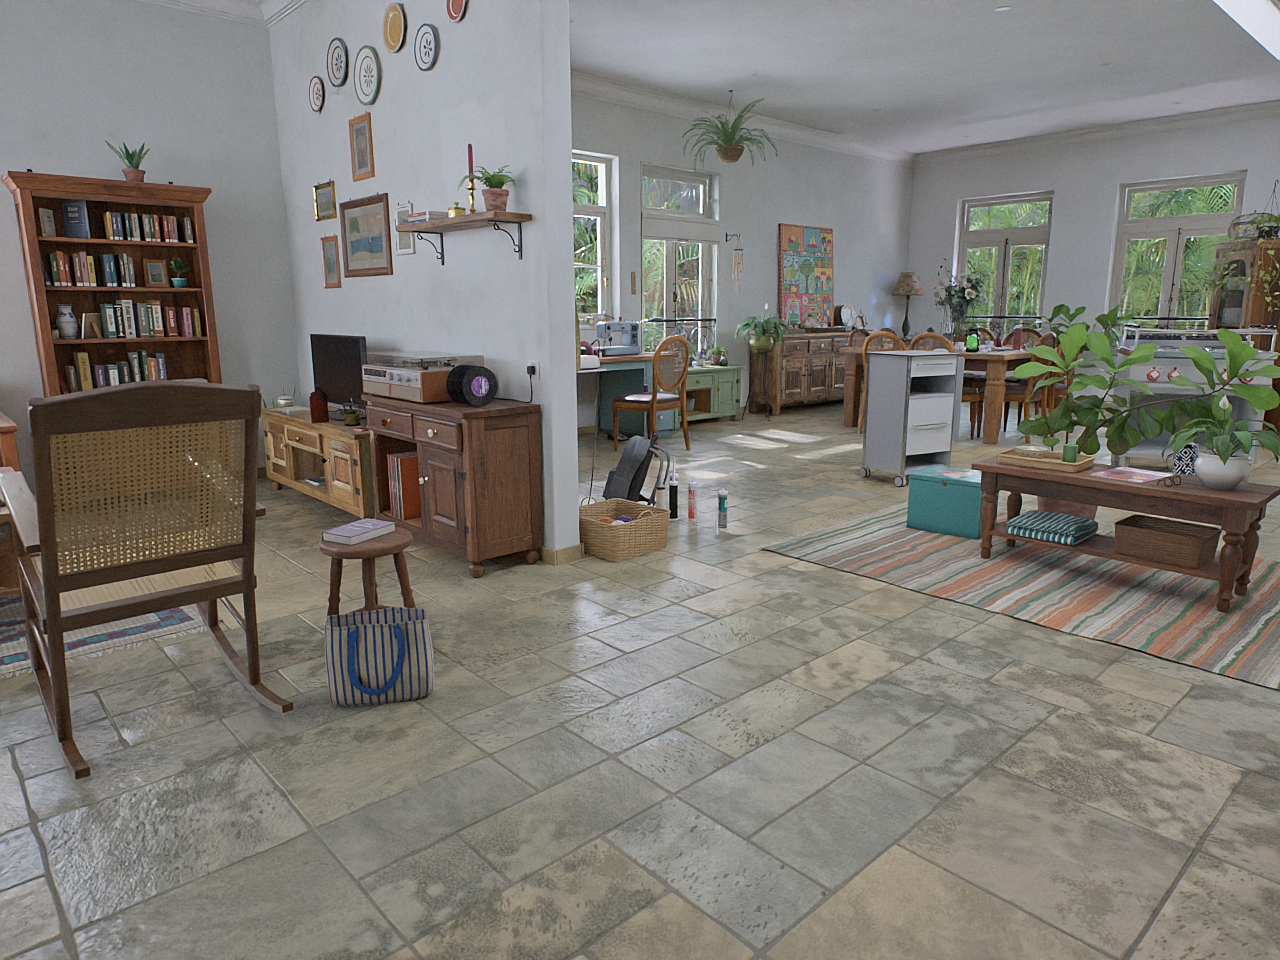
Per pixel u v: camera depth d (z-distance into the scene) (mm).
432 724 2357
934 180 10698
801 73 6962
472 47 3722
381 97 4409
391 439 4250
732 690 2563
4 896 1671
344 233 4946
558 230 3547
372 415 4077
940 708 2449
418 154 4206
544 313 3600
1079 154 9396
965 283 7773
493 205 3524
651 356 7190
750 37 6029
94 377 4883
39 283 4543
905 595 3403
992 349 7509
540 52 3371
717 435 7638
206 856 1792
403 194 4379
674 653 2837
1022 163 9866
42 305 4566
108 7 4807
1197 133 8549
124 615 2196
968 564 3795
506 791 2031
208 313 5139
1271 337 7784
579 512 4141
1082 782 2064
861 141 9757
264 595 3416
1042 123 8884
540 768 2131
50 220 4633
